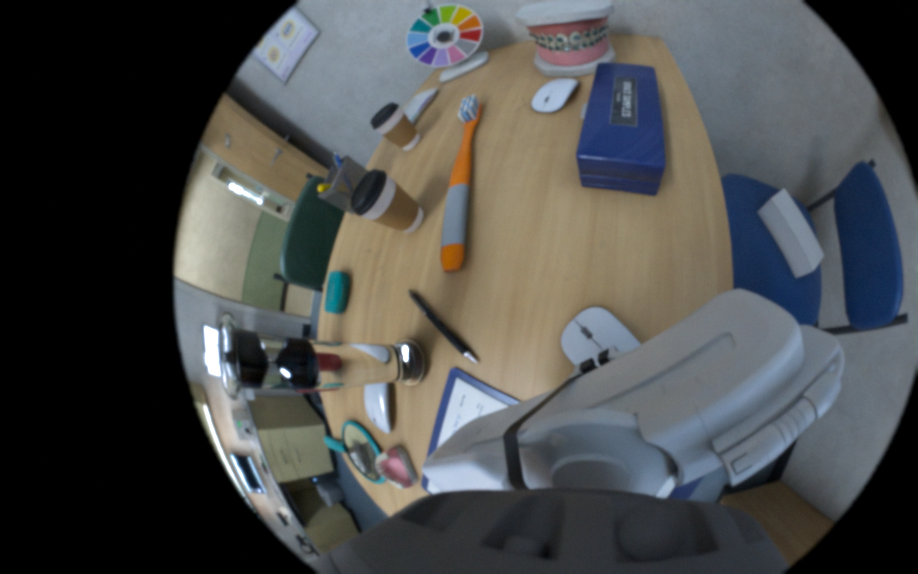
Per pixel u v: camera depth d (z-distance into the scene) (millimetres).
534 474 70
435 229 298
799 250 332
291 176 749
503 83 363
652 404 67
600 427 63
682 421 51
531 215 268
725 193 466
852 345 318
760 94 355
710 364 68
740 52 257
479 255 271
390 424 248
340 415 275
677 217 230
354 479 1002
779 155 542
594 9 180
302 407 1049
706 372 63
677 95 271
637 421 63
